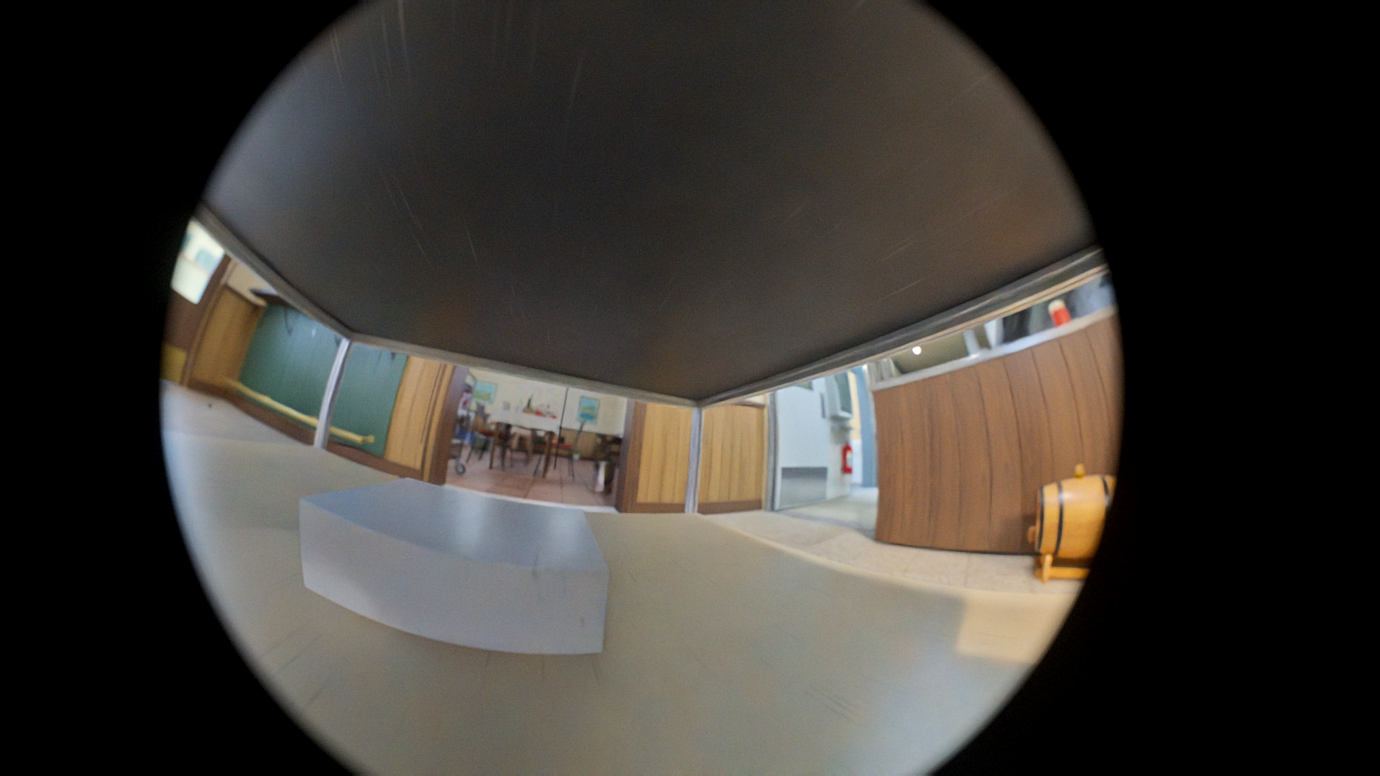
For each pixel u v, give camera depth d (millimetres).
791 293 312
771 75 75
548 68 82
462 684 80
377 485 219
